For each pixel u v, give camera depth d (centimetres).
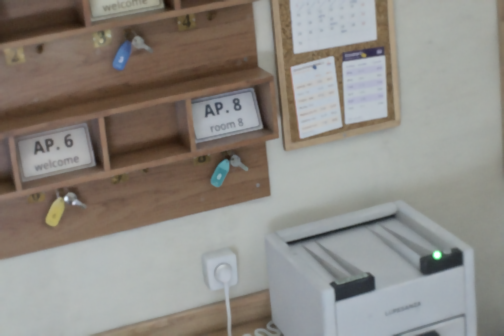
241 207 248.3
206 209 244.0
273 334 245.2
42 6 221.0
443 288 223.0
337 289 214.5
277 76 243.2
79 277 238.9
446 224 268.5
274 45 241.4
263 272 254.1
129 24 218.2
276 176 249.5
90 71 227.7
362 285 216.2
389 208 250.6
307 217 254.7
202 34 234.2
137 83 231.8
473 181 268.3
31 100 224.8
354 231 248.1
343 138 253.1
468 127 264.2
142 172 236.5
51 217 229.3
